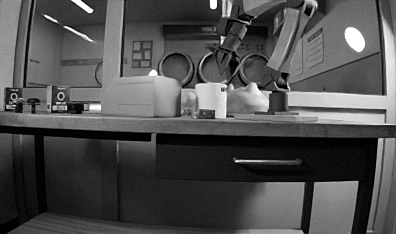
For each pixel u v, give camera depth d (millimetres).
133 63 5582
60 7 4515
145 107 840
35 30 4712
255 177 775
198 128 744
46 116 776
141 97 848
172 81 905
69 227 1284
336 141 756
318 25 2857
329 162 759
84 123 767
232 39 981
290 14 800
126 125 758
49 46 5252
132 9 4815
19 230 1151
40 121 778
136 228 1355
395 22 1395
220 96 944
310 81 3187
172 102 909
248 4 928
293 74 3973
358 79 1971
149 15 5163
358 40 1942
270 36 5398
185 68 5494
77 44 5687
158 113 846
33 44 4699
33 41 4688
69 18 5172
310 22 3130
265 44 5400
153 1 4440
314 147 761
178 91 938
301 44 3513
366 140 749
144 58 5565
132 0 4379
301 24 801
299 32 813
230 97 1118
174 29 5267
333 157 758
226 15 5077
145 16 5221
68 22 5430
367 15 1758
